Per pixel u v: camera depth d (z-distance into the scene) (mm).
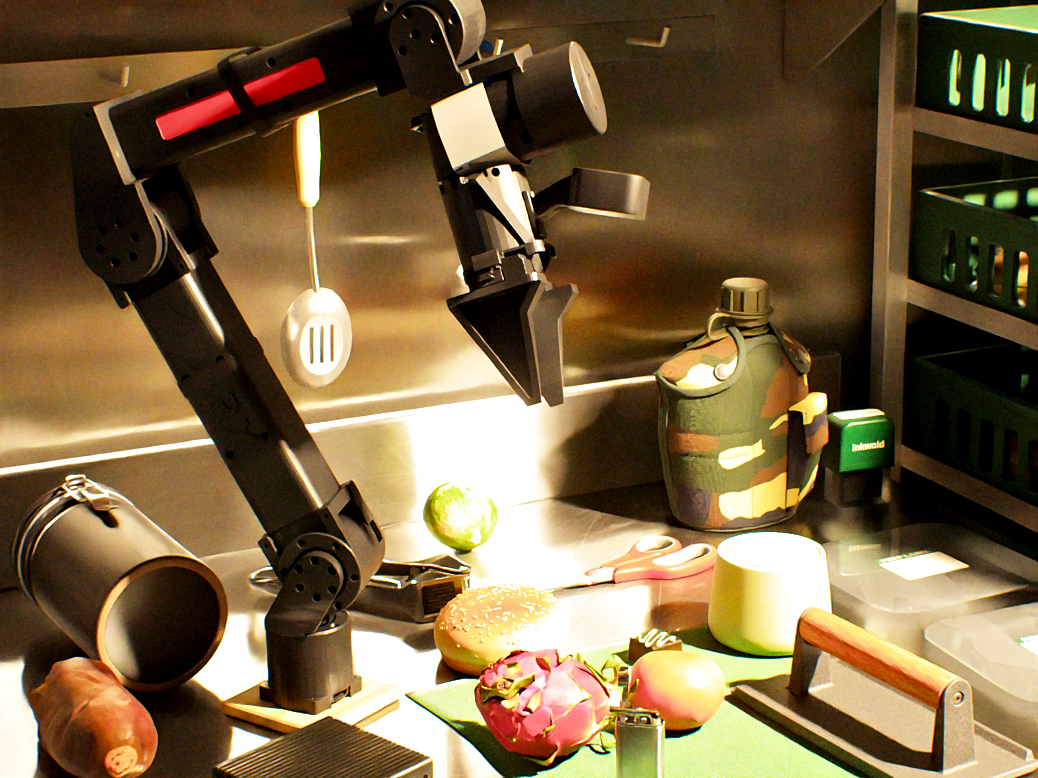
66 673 1474
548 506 1958
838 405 2088
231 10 1774
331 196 1851
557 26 1899
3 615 1722
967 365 2114
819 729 1482
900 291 2060
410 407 1934
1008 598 1729
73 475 1774
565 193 1379
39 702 1479
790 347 1881
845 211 2081
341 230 1863
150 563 1539
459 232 1386
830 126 2050
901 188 2031
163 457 1804
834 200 2073
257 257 1837
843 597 1736
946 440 2126
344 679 1525
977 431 1998
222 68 1402
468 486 1835
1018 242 1905
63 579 1584
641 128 1964
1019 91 1877
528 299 1330
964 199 2063
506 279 1321
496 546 1859
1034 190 2096
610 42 1925
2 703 1560
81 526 1610
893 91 2001
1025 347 2140
